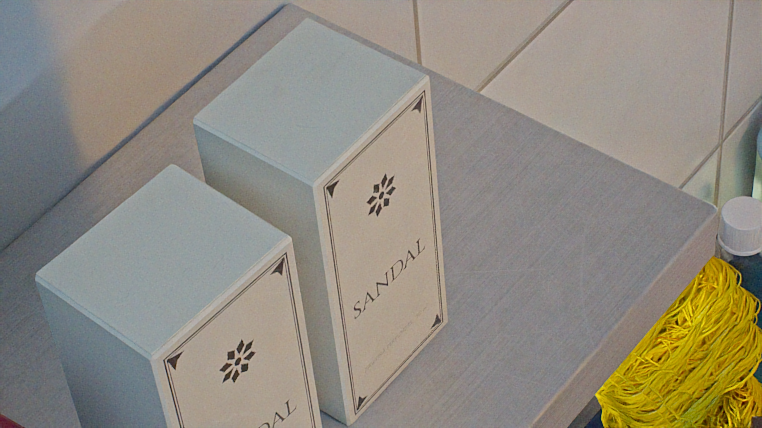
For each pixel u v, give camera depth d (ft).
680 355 3.652
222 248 1.726
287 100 1.851
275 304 1.761
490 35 3.053
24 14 2.134
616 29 3.435
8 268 2.244
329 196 1.803
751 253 4.048
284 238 1.729
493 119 2.353
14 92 2.176
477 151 2.318
